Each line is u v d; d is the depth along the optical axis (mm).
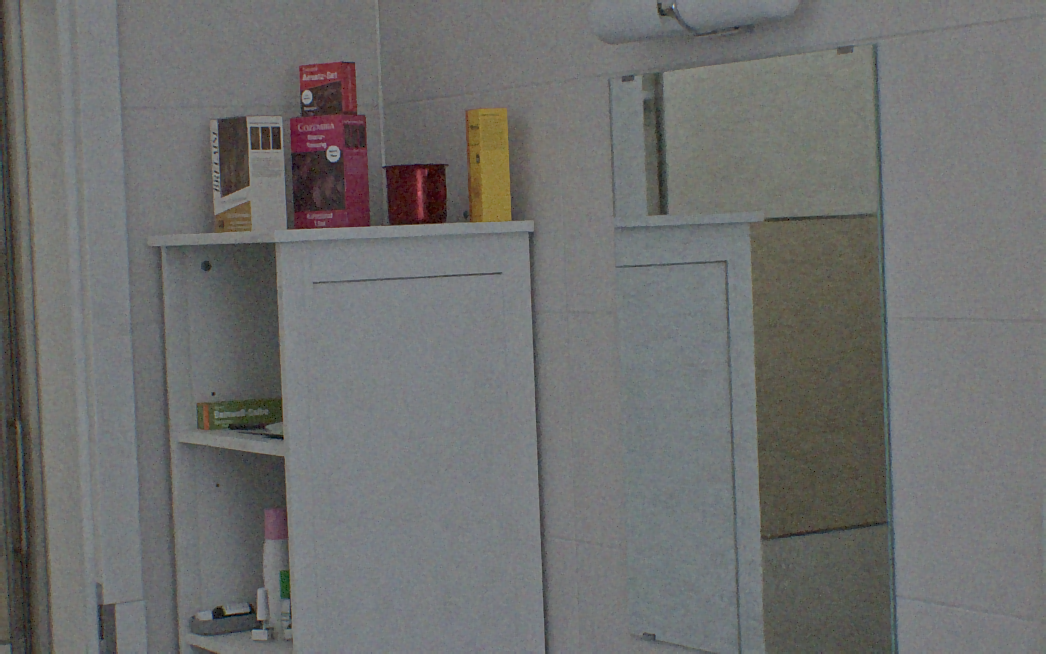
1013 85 2324
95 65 3192
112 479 3213
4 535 4620
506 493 3089
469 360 3056
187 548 3235
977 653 2415
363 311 2973
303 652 2930
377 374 2985
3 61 4695
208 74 3296
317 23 3385
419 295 3015
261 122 3164
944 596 2453
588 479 3023
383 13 3422
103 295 3202
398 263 2993
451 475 3044
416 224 3176
